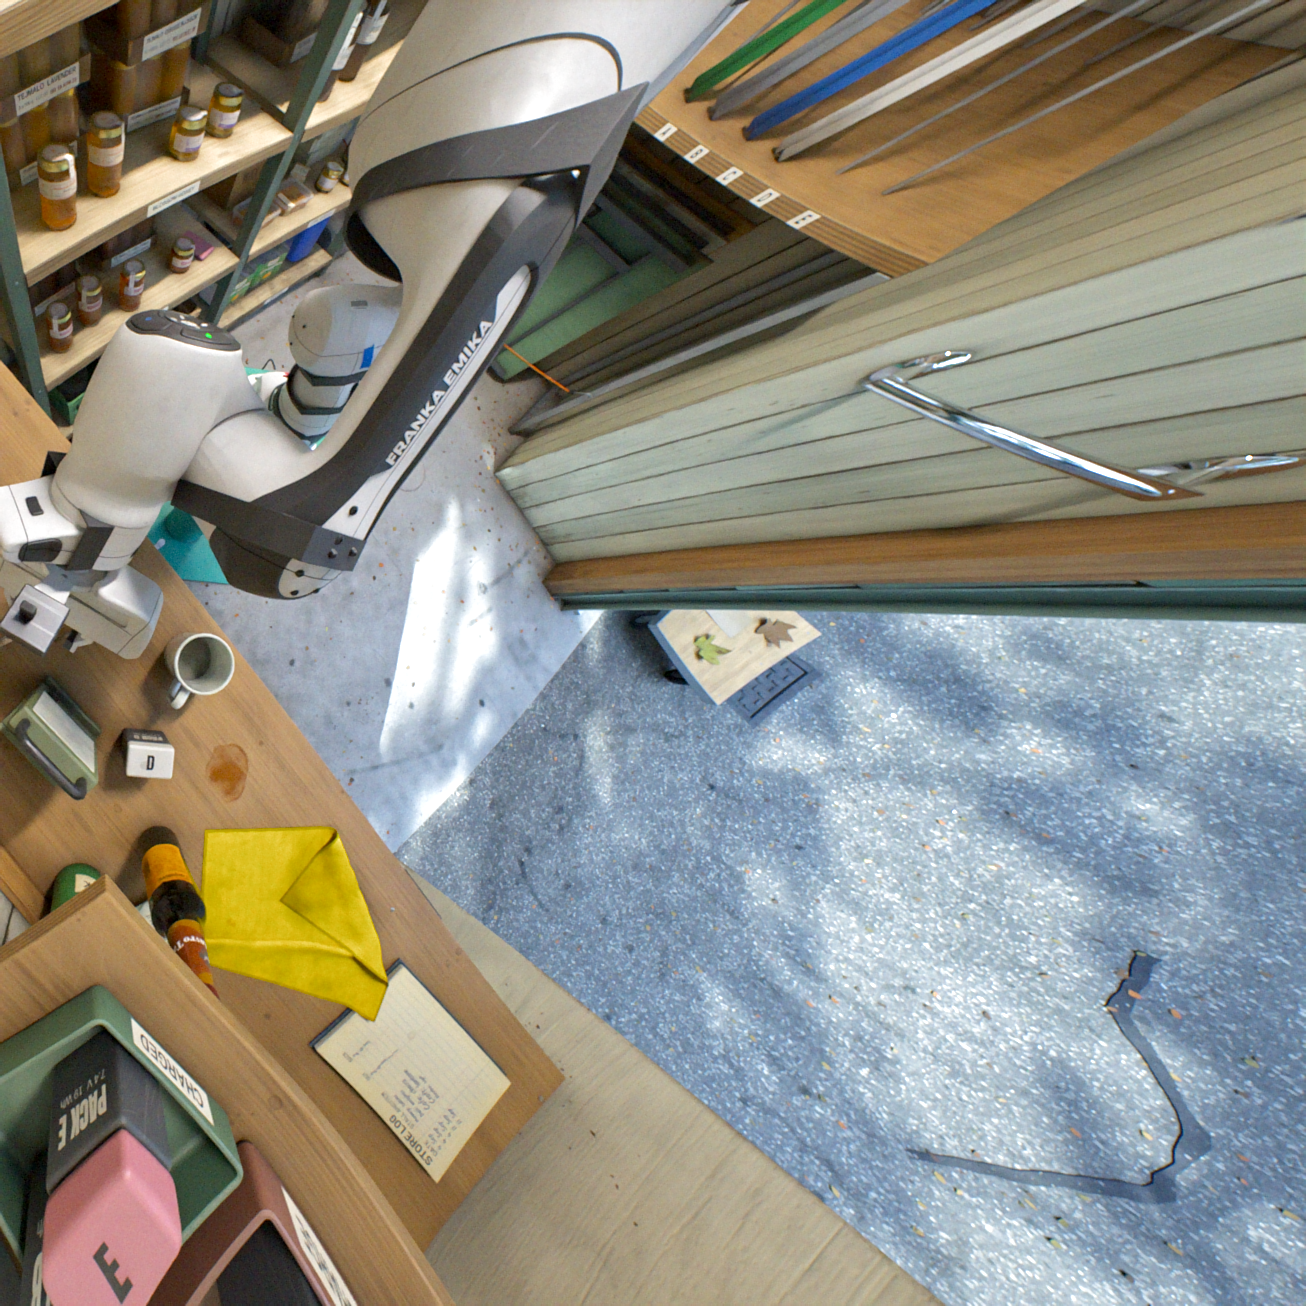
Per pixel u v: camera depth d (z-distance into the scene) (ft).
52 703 1.661
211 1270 0.619
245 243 3.411
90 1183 0.498
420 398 0.547
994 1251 4.234
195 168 2.303
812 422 2.692
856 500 2.785
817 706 4.805
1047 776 4.744
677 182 3.355
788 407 2.709
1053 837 4.667
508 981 2.111
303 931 1.793
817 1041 4.367
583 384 4.912
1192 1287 4.268
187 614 1.963
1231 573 2.292
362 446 0.602
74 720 1.756
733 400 2.834
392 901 1.810
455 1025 1.691
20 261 2.103
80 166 2.298
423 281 0.505
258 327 5.311
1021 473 2.495
